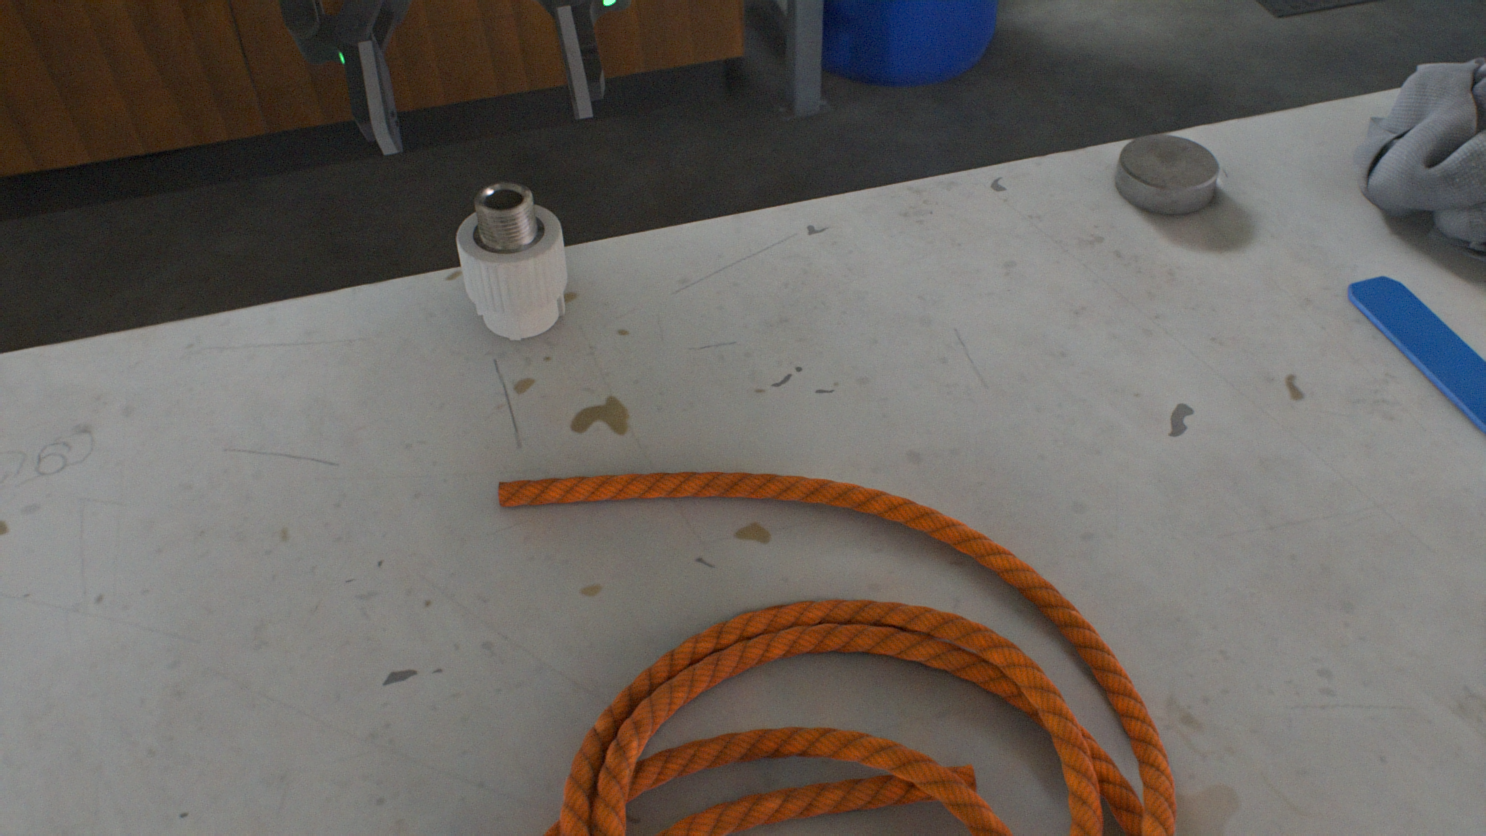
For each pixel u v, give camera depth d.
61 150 1.769
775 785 0.400
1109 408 0.511
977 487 0.483
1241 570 0.457
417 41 1.819
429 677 0.426
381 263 1.791
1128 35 2.208
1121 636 0.438
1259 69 2.136
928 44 2.041
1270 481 0.485
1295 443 0.499
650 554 0.461
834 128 2.017
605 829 0.370
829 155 1.967
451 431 0.502
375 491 0.481
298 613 0.444
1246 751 0.408
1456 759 0.407
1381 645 0.436
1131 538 0.467
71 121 1.748
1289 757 0.407
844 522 0.471
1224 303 0.554
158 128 1.789
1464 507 0.477
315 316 0.547
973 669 0.420
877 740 0.392
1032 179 0.614
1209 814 0.394
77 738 0.411
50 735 0.411
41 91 1.711
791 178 1.927
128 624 0.440
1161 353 0.533
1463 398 0.511
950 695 0.422
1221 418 0.508
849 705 0.419
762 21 2.237
